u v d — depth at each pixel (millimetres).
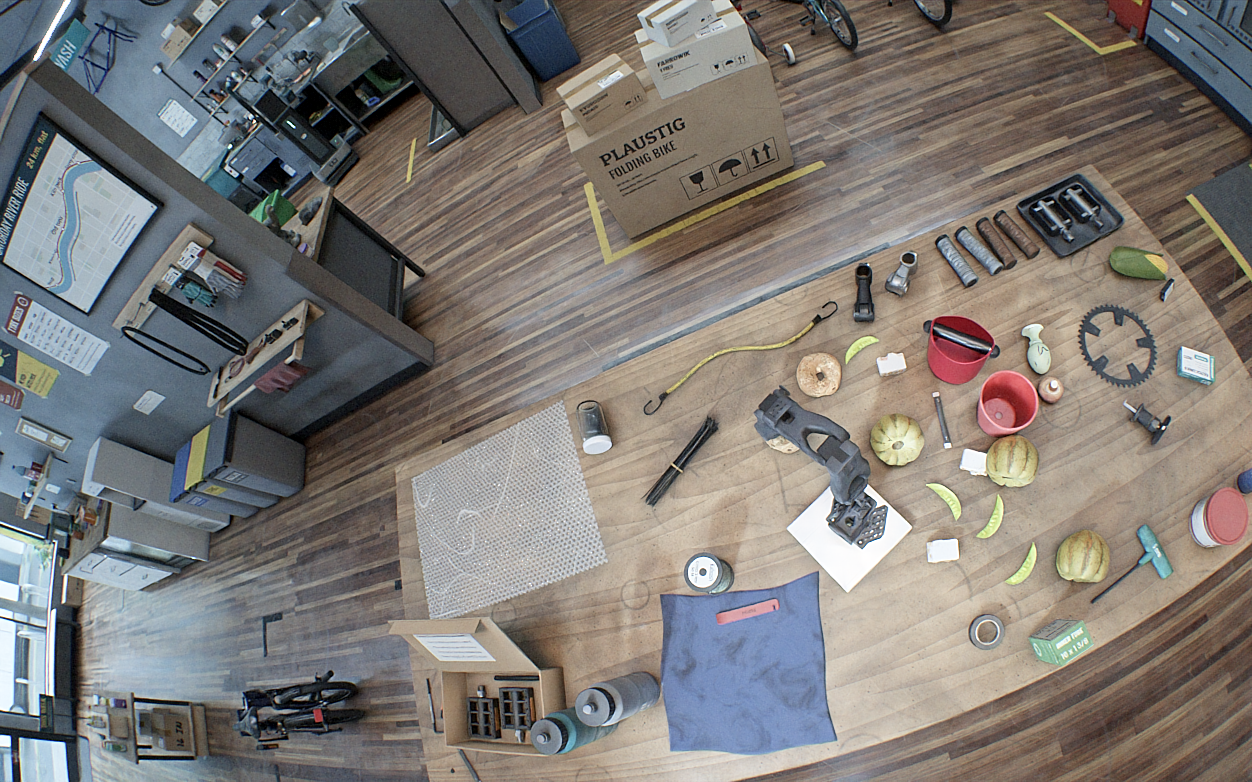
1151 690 987
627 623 943
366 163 4386
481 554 1129
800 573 864
